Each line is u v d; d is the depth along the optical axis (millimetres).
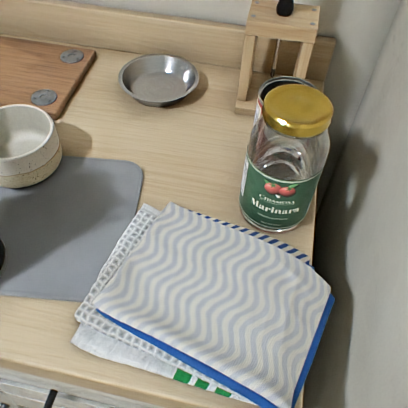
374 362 459
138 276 473
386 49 656
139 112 678
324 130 432
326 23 676
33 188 575
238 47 721
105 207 558
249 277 478
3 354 446
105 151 625
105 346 446
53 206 558
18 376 552
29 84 692
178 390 428
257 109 545
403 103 526
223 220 555
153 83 719
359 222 623
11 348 450
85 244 524
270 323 449
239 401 423
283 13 581
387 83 614
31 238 527
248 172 495
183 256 493
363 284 549
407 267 419
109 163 605
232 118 674
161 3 709
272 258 495
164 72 738
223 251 498
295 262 497
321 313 481
